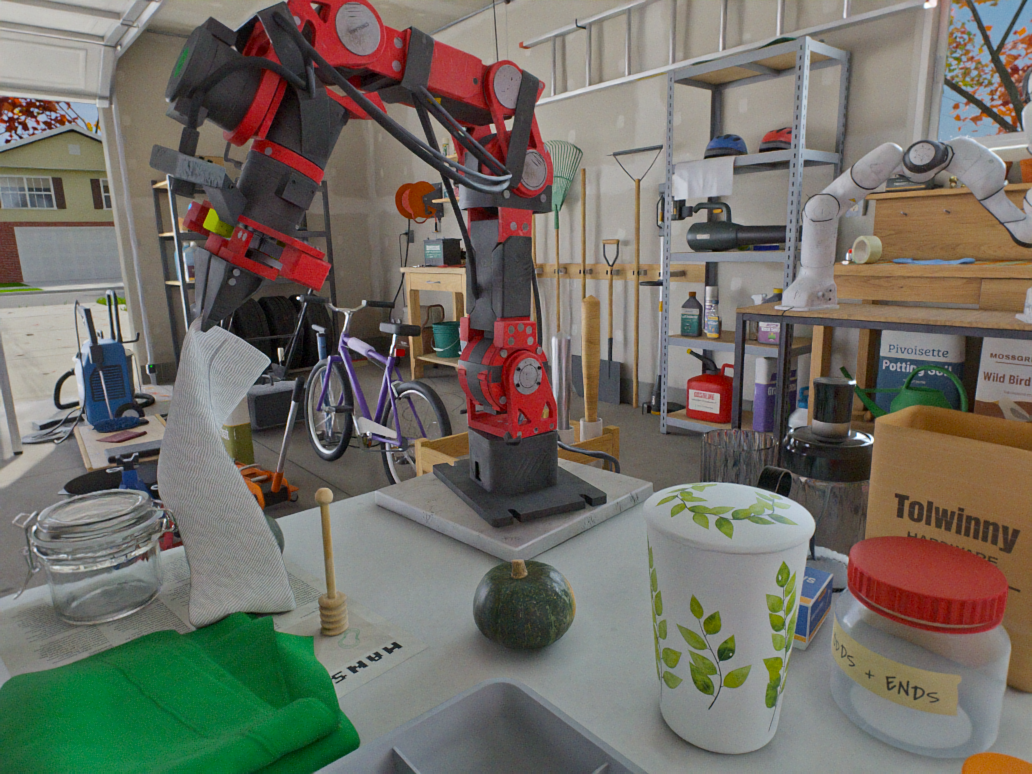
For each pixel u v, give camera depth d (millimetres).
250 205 504
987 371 2555
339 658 459
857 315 2137
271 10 458
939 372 2668
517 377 656
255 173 504
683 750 368
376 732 388
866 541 405
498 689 380
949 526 428
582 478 747
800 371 3340
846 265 2543
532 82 614
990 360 2542
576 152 4141
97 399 3835
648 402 3942
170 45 5046
